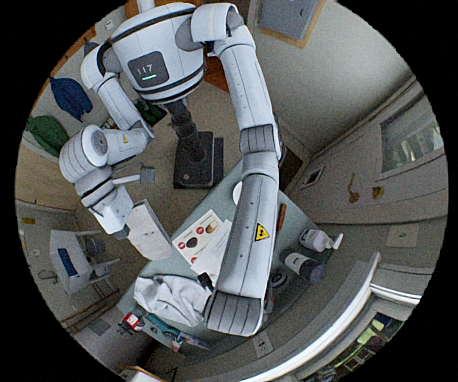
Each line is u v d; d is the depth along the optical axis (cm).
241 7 111.3
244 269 15.5
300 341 15.7
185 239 42.9
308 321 21.4
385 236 18.6
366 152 48.4
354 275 20.7
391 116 27.9
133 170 135.6
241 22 13.7
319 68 61.2
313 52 50.7
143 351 31.5
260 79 23.5
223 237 43.7
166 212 130.3
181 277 39.3
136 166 136.7
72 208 107.1
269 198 22.6
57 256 37.4
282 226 45.8
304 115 118.0
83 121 69.9
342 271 26.7
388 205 21.4
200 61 32.9
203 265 41.4
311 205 79.3
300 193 114.2
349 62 35.6
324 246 32.6
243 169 29.2
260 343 23.7
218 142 133.0
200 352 29.5
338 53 35.9
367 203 33.7
